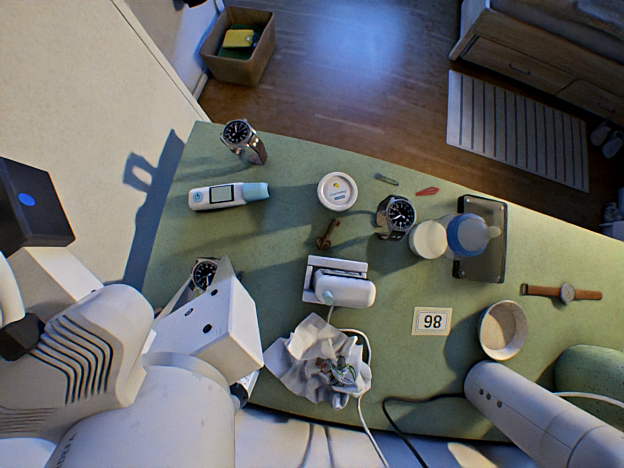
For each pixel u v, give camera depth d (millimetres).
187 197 368
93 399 62
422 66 1306
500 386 271
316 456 264
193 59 1099
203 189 344
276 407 328
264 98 1256
